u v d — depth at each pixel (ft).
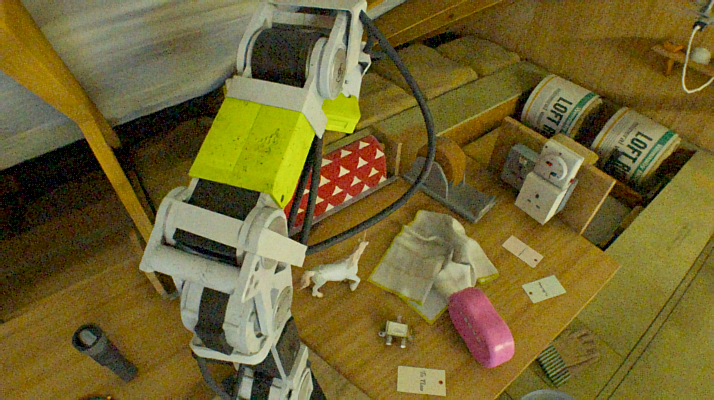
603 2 7.666
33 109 2.881
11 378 1.880
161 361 1.987
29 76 1.251
